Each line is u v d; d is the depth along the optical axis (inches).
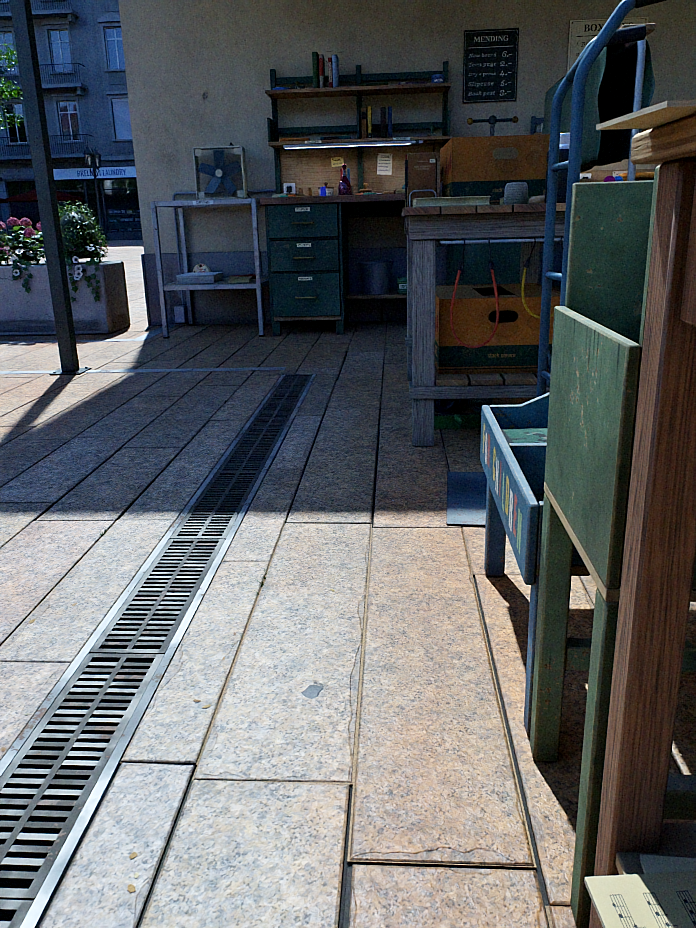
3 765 41.33
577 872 30.58
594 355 27.49
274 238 188.24
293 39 198.60
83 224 204.35
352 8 195.51
